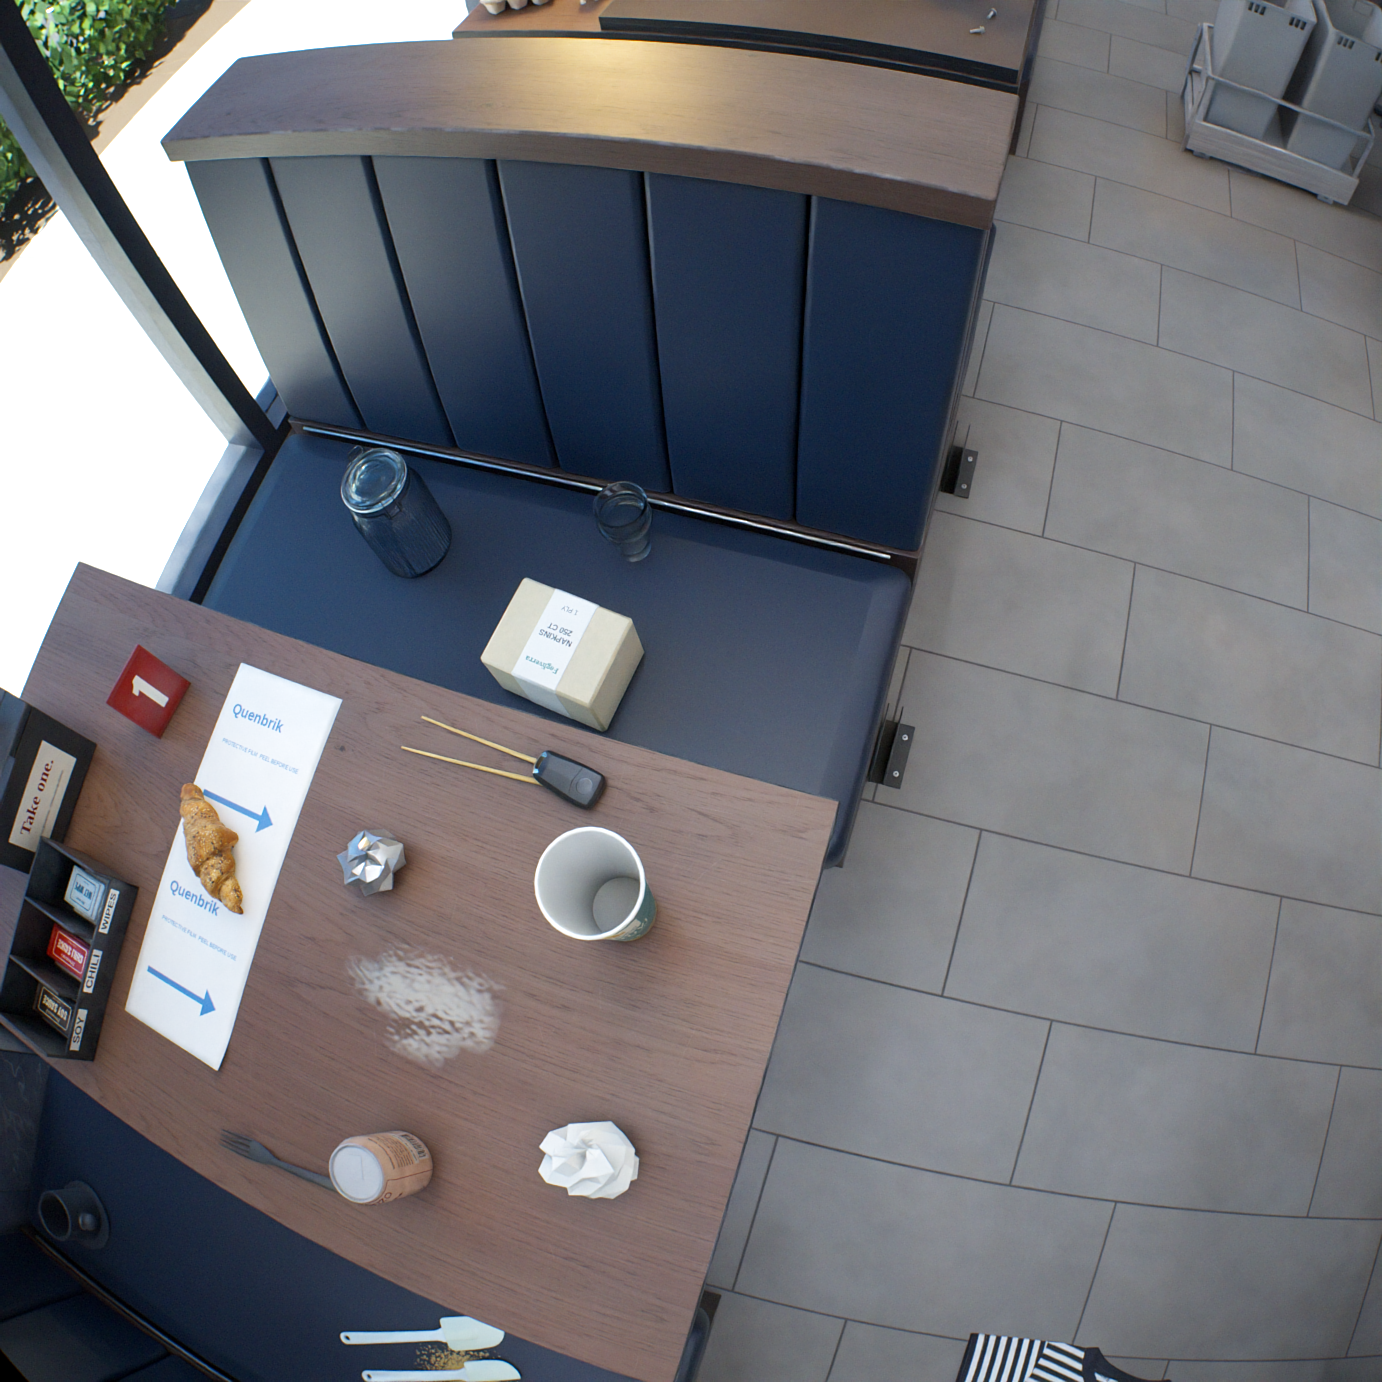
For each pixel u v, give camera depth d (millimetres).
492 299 1130
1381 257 2328
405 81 936
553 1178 732
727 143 862
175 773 916
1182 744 1744
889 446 1188
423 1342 919
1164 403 2059
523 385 1258
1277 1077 1488
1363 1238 1344
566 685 1175
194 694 954
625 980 853
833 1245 1387
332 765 927
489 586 1345
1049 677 1795
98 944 788
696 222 967
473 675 1290
